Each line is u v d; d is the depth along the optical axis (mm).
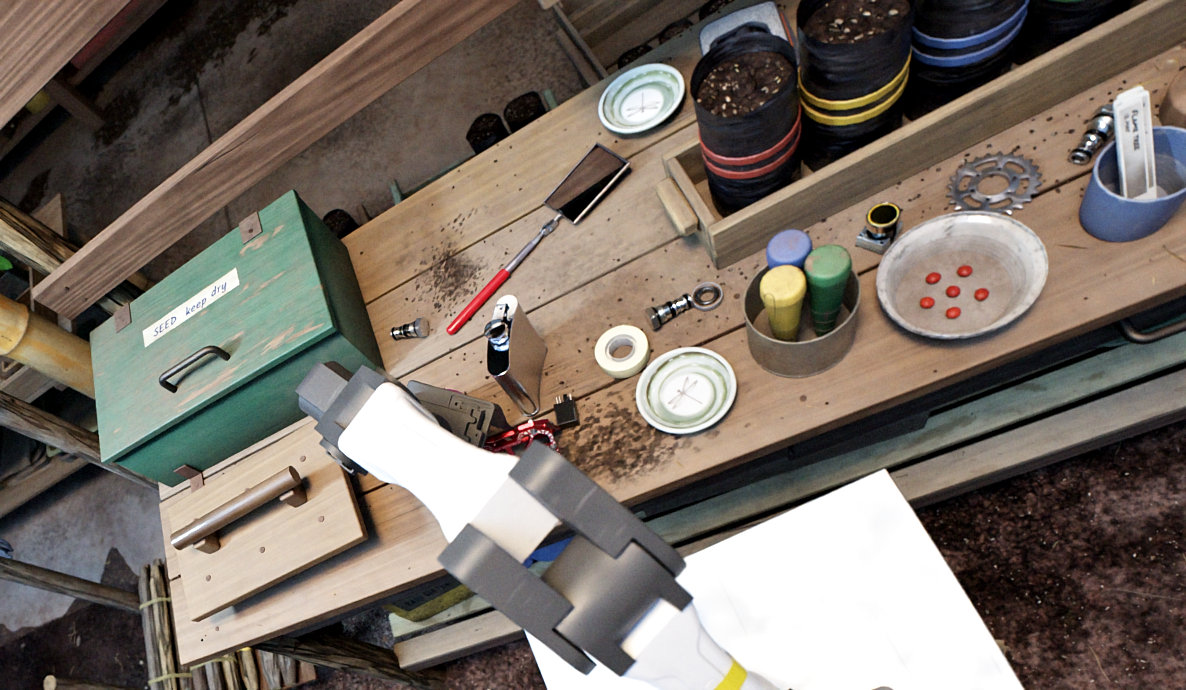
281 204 957
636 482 760
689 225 710
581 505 405
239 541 993
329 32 2291
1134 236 518
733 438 706
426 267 976
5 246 1014
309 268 904
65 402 2302
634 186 814
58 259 1056
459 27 771
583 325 826
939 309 605
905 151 607
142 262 1053
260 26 2519
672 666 452
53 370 1431
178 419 1002
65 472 2320
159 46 2899
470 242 941
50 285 1068
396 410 544
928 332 582
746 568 680
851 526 629
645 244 795
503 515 440
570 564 433
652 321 756
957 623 566
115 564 2405
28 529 2730
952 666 563
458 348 930
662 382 750
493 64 1874
